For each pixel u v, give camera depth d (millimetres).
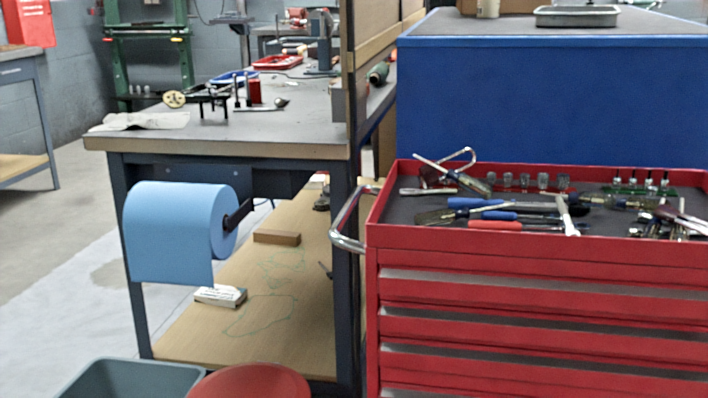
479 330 1071
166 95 1881
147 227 1374
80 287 2724
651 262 992
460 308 1094
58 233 3311
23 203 3770
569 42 1312
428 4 4504
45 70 4798
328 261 2410
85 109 5307
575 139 1380
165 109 1862
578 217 1173
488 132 1414
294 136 1516
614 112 1344
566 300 1020
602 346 1035
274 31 4473
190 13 5338
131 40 5533
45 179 4214
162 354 1841
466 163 1404
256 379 1444
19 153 4569
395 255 1079
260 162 1538
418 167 1430
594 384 1062
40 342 2318
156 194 1393
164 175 1555
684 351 1008
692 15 4568
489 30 1449
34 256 3042
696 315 984
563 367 1065
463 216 1148
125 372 1692
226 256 1441
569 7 1706
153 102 5696
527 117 1385
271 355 1823
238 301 2101
